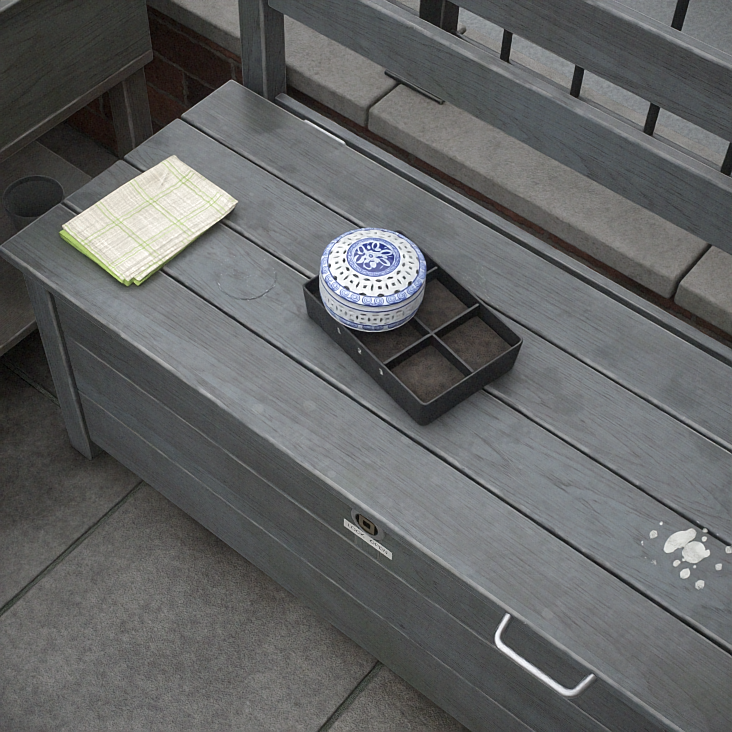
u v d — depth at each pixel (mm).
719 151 2806
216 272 1510
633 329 1472
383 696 1660
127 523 1811
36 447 1888
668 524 1309
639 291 1608
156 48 1986
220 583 1756
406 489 1327
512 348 1385
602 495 1329
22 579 1751
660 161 1353
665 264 1540
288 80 1779
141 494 1842
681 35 1248
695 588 1264
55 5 1507
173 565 1771
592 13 1288
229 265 1517
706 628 1237
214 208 1556
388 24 1497
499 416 1389
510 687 1422
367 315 1369
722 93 1245
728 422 1392
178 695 1653
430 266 1475
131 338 1444
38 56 1529
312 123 1687
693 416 1396
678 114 1297
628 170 1391
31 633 1702
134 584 1751
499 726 1512
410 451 1357
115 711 1637
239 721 1633
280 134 1664
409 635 1518
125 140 1795
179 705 1644
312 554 1558
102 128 2263
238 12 1658
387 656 1607
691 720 1178
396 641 1556
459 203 1633
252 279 1504
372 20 1511
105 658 1682
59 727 1622
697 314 1535
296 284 1501
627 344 1458
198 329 1455
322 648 1699
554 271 1525
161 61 2000
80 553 1779
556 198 1606
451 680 1520
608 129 1373
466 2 1393
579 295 1502
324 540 1506
